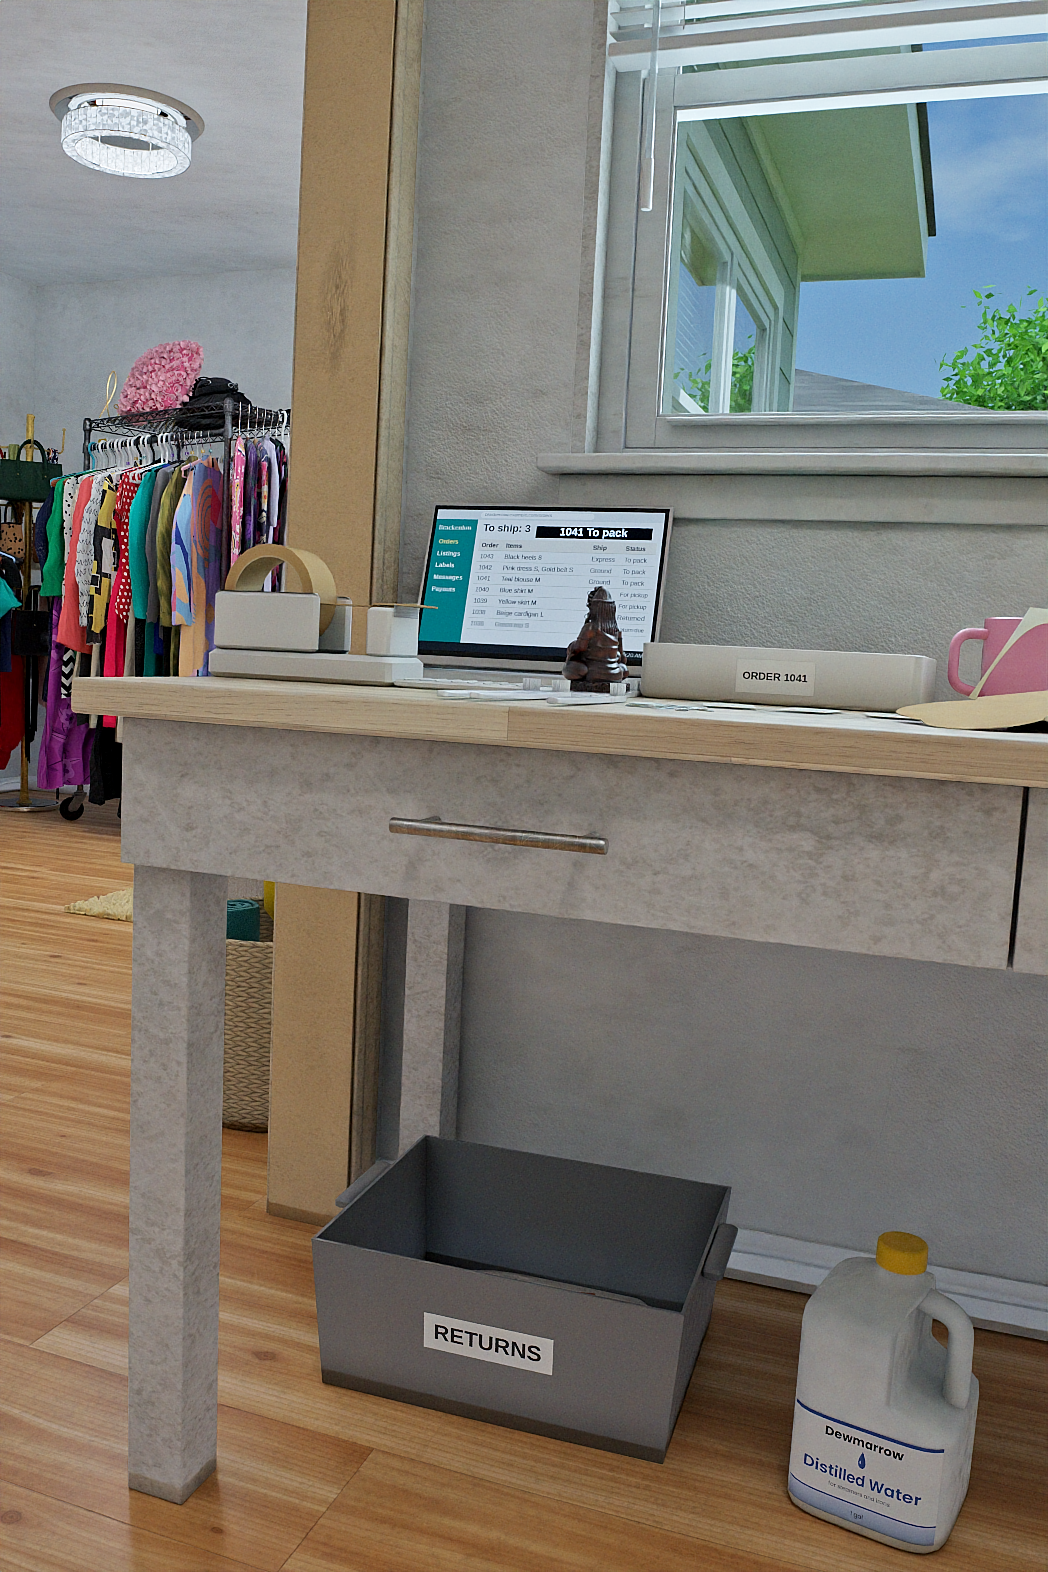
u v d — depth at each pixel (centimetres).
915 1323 116.0
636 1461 123.5
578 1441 125.6
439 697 99.2
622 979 164.3
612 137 161.0
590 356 159.5
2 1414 125.1
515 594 157.3
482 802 95.7
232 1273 156.8
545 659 154.5
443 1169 161.0
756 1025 158.8
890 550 148.9
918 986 151.7
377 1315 130.7
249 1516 112.5
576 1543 111.3
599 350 163.0
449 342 165.6
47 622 532.0
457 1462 122.0
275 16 323.3
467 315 164.5
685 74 158.0
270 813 102.0
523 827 94.7
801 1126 157.8
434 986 165.8
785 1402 134.8
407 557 170.0
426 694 104.1
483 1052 171.8
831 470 146.2
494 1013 170.8
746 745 85.6
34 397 597.9
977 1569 109.7
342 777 99.5
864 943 86.9
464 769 96.0
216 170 435.2
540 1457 123.4
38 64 356.0
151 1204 111.6
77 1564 105.0
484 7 160.4
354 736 98.9
